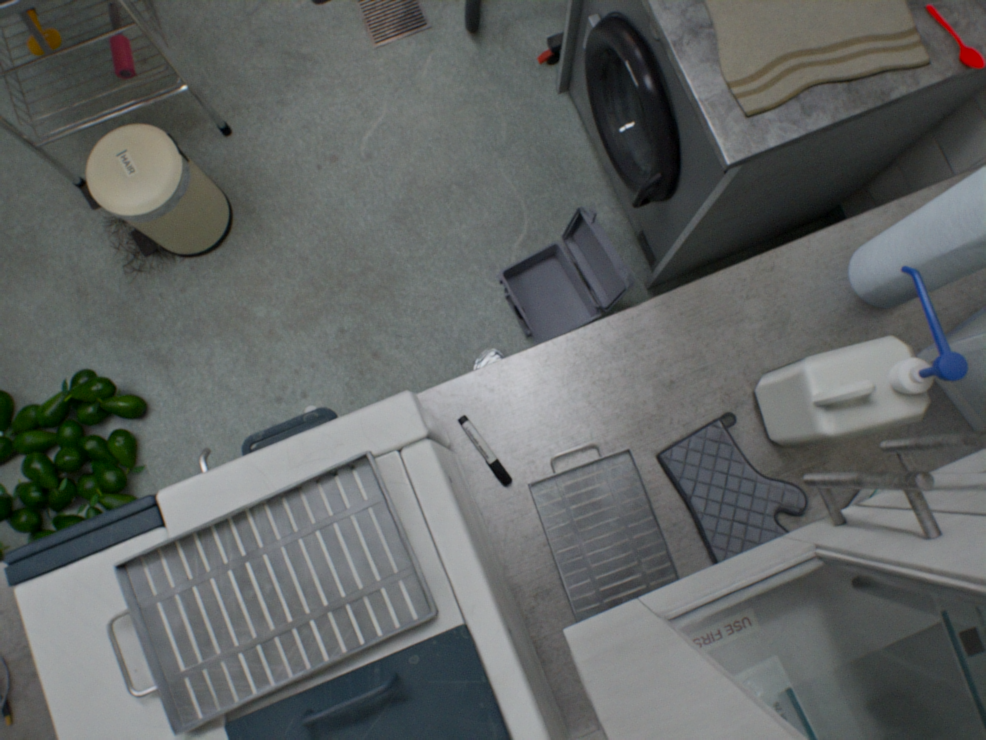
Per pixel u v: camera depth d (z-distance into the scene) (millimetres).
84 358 2132
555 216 2185
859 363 985
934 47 1286
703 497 1144
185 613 725
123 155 1811
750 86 1273
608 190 2196
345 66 2265
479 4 2070
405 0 2296
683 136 1556
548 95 2244
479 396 1199
